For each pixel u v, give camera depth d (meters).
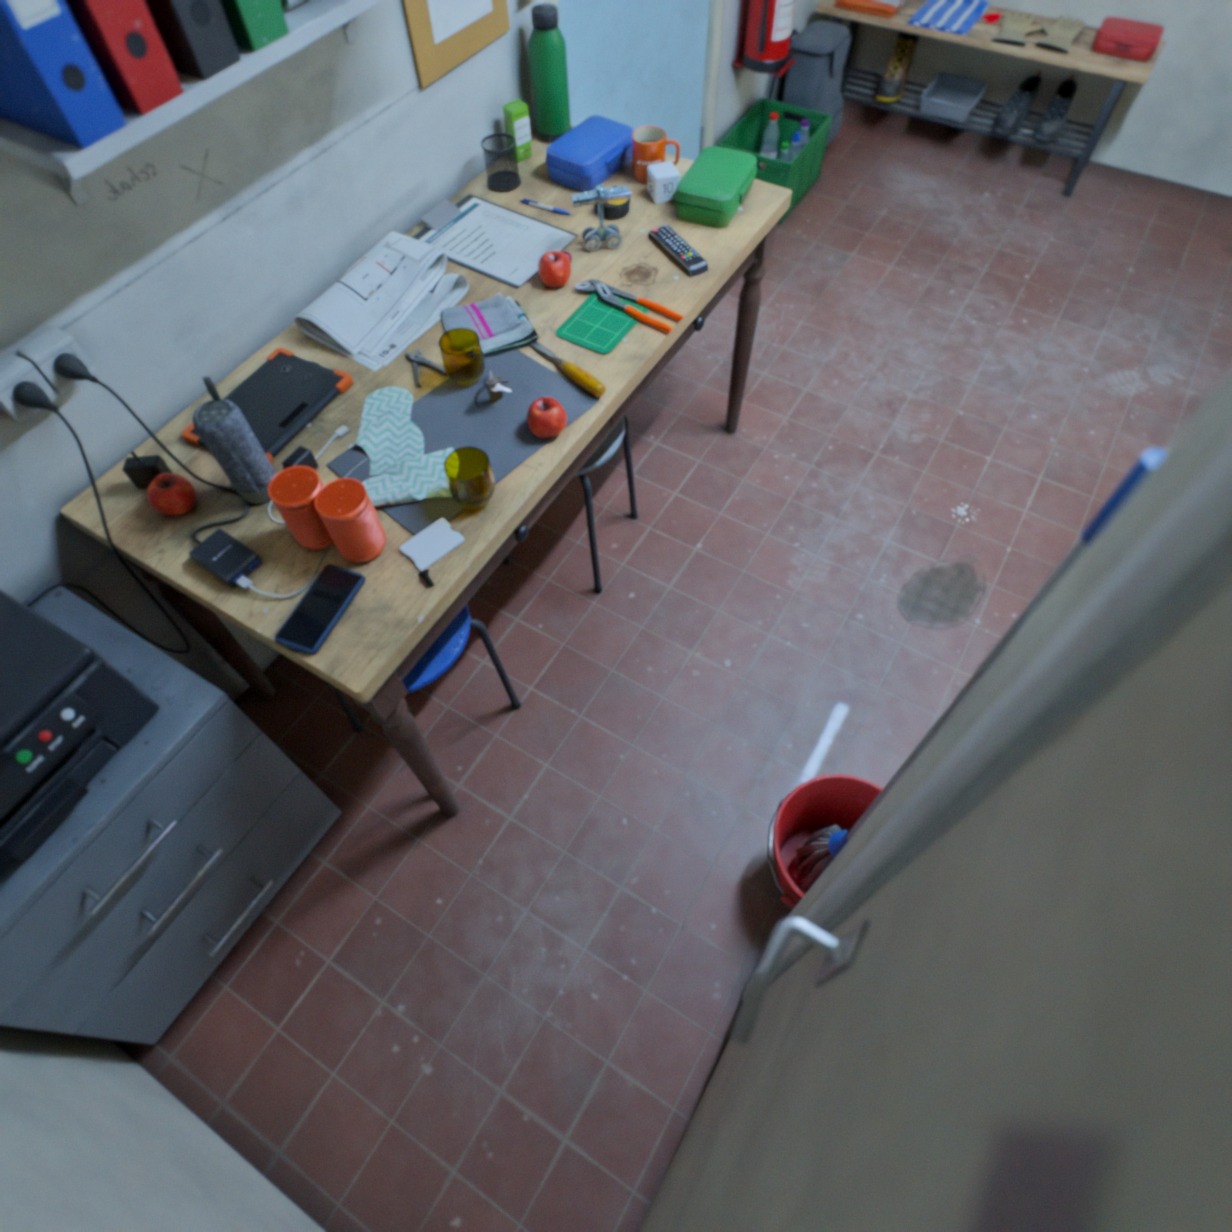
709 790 1.867
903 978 0.476
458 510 1.354
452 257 1.741
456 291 1.673
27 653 1.107
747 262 1.915
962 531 2.259
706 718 1.966
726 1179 0.750
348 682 1.184
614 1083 1.553
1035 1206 0.209
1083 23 2.912
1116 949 0.242
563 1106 1.534
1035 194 3.149
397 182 1.731
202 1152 1.403
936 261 2.932
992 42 2.892
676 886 1.751
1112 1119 0.201
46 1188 0.993
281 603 1.263
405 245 1.636
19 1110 1.123
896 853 0.672
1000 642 0.885
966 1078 0.306
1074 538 2.237
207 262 1.430
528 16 1.853
